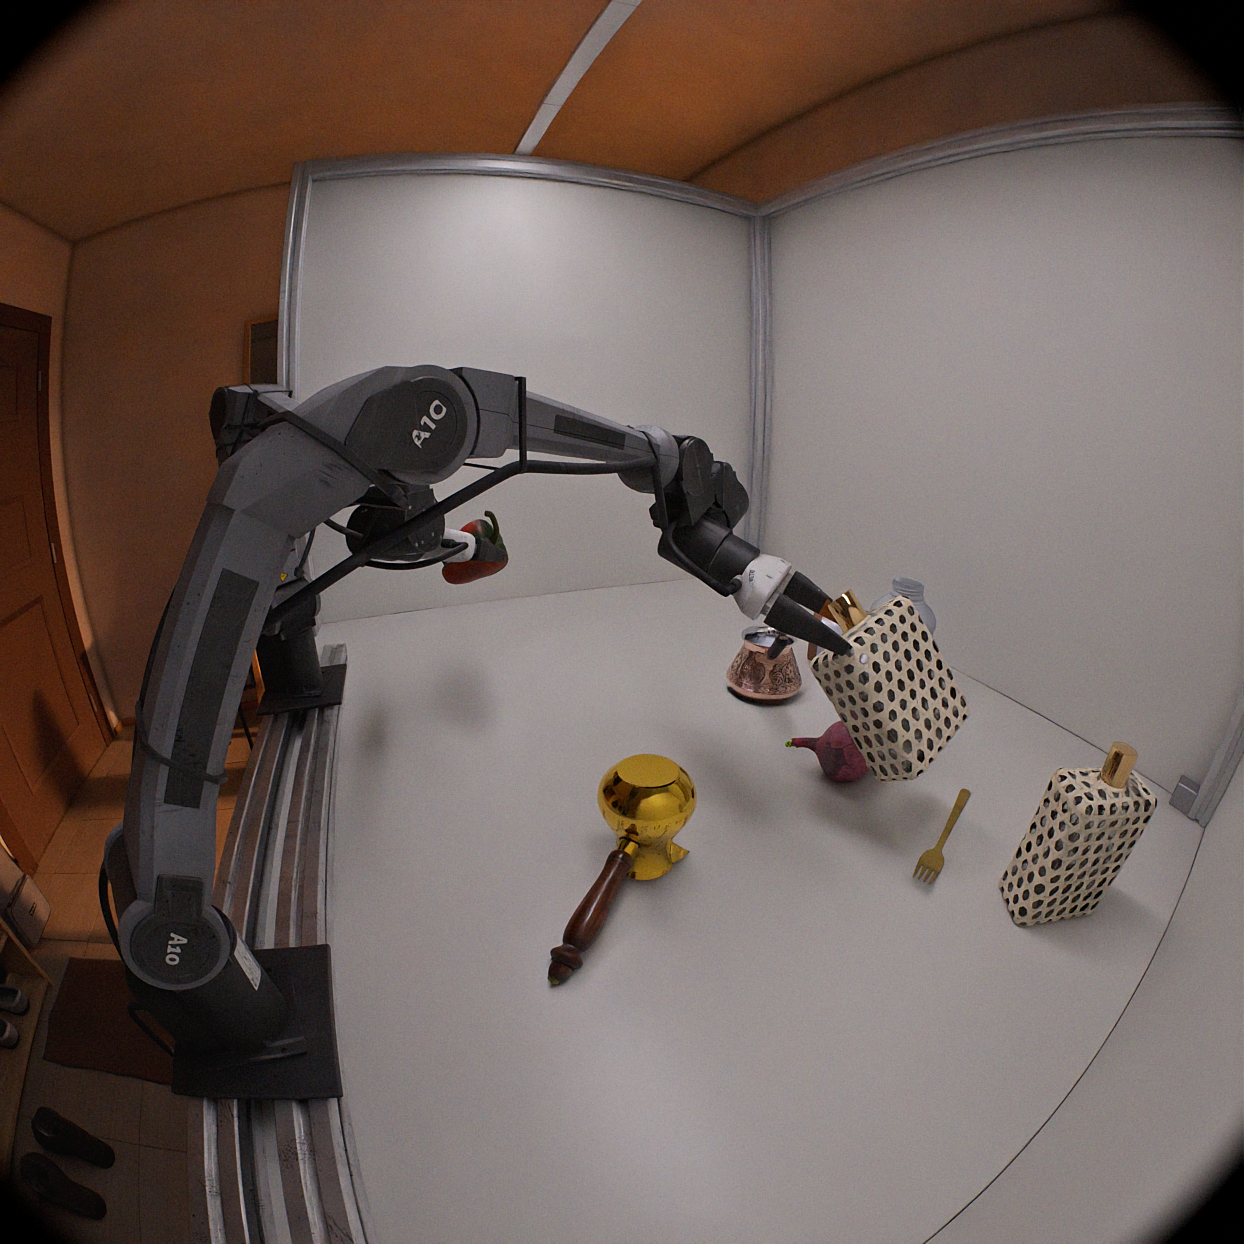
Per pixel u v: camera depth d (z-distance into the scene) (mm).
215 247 1459
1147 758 484
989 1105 192
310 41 617
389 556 539
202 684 183
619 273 1016
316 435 190
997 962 309
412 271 861
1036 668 687
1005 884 373
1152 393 401
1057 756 572
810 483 1161
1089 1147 78
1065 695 634
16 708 1098
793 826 512
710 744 662
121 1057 582
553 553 1203
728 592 422
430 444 231
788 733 681
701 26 772
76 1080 446
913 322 780
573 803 555
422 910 404
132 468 1666
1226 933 108
